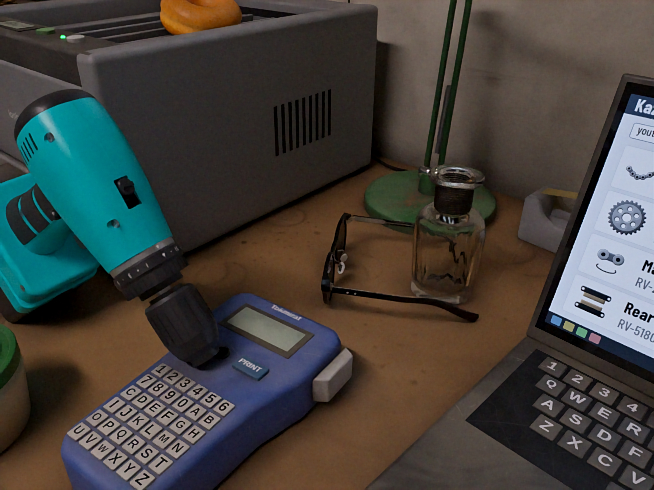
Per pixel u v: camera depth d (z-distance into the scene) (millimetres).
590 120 660
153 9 856
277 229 676
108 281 580
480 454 375
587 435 388
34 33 545
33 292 458
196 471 342
